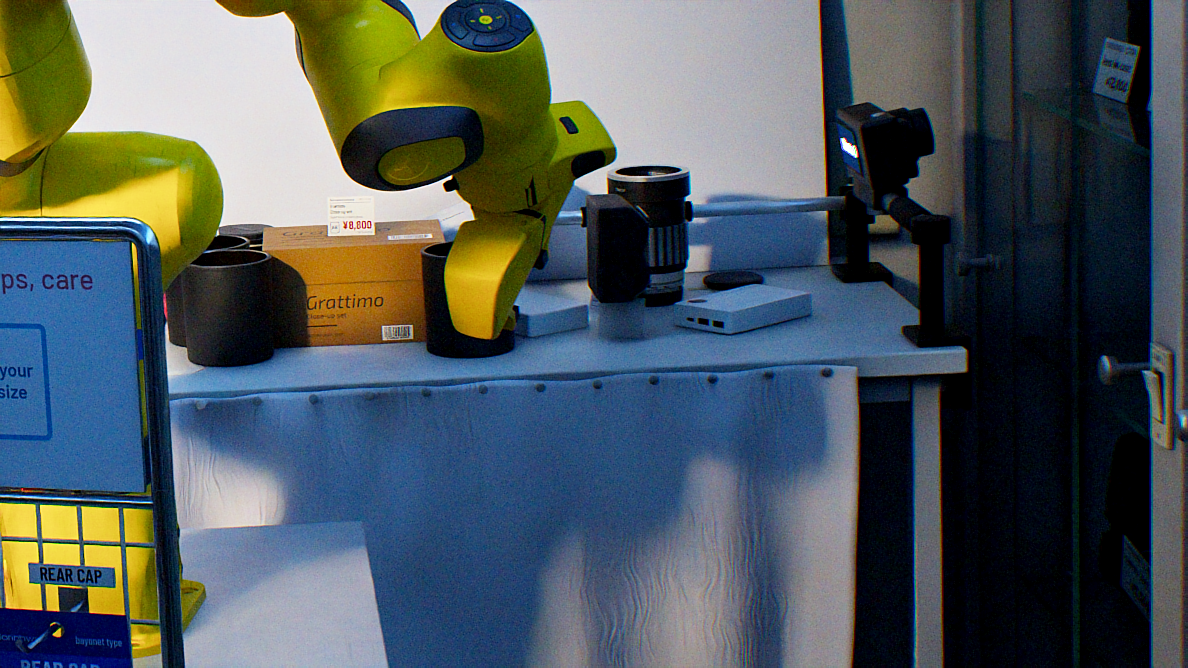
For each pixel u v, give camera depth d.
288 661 2.217
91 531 2.289
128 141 2.288
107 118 3.004
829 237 3.024
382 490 2.633
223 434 2.632
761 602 2.627
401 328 2.753
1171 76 2.305
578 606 2.616
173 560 1.626
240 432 2.628
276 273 2.753
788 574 2.633
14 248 1.629
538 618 2.627
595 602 2.619
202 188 2.272
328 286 2.752
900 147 2.744
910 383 2.612
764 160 2.973
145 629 2.273
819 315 2.756
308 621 2.309
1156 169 2.354
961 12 2.933
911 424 2.620
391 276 2.745
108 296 1.613
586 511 2.601
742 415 2.587
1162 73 2.326
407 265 2.742
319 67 2.371
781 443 2.605
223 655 2.241
